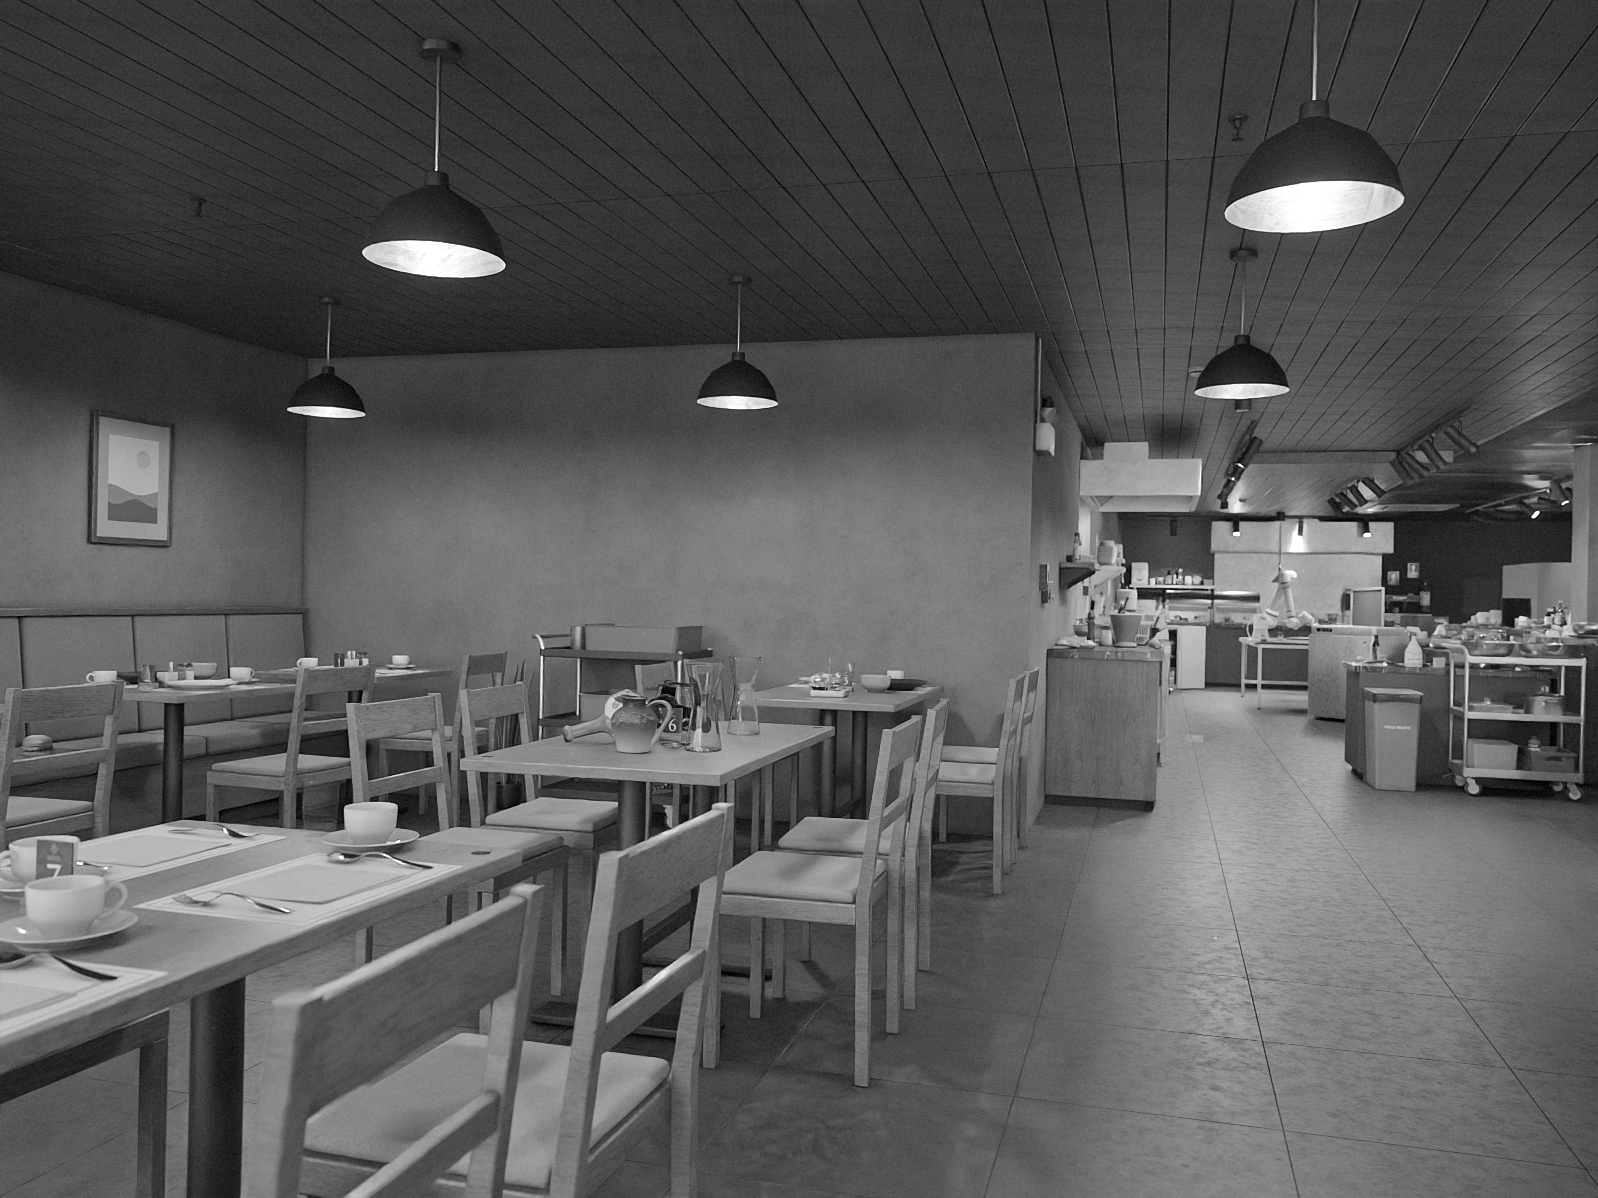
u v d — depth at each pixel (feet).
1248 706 47.854
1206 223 14.449
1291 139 8.051
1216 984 12.863
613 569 22.519
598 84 10.829
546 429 22.897
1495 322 19.120
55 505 18.799
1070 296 18.039
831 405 21.453
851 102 11.107
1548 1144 9.176
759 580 21.778
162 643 20.433
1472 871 18.652
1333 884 17.590
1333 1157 8.886
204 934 5.139
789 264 16.606
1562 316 18.638
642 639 20.708
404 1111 5.662
